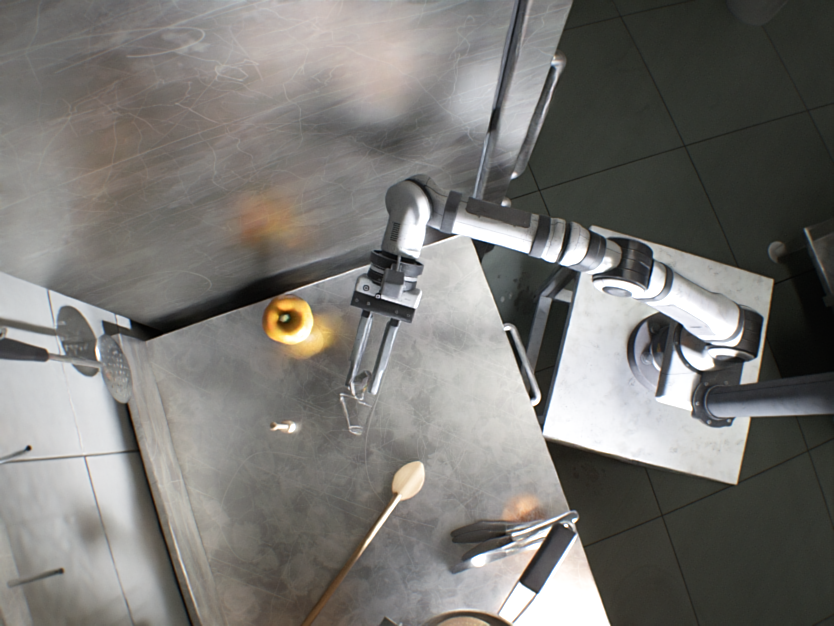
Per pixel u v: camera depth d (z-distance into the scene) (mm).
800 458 1842
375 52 497
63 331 800
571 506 1818
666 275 767
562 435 1181
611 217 1978
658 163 2014
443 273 1047
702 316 818
